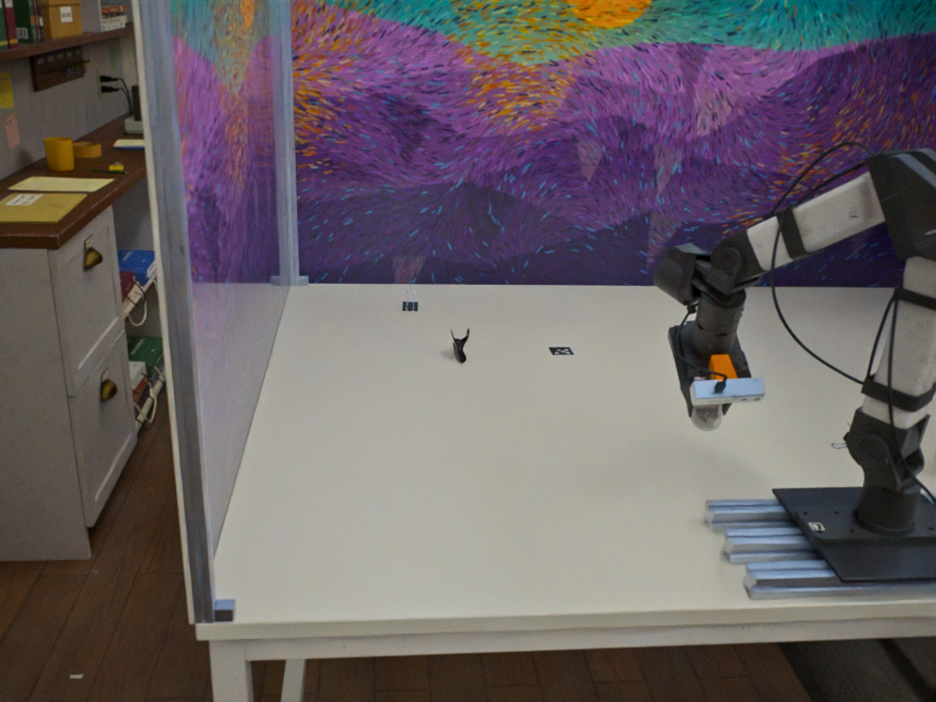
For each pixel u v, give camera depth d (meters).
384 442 1.338
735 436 1.400
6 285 2.160
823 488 1.189
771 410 1.493
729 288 1.134
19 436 2.306
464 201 1.982
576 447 1.347
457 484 1.234
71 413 2.299
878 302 2.049
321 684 2.058
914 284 0.984
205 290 1.006
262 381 1.515
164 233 0.794
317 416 1.409
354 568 1.049
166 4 0.731
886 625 1.053
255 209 1.426
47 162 2.787
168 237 0.796
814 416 1.478
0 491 2.357
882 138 2.021
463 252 2.025
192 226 0.935
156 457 2.988
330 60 1.847
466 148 1.940
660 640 1.029
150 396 3.125
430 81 1.881
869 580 1.009
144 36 0.733
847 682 2.121
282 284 1.842
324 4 1.807
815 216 1.050
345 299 1.926
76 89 3.310
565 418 1.436
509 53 1.876
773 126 1.987
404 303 1.874
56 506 2.389
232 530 1.111
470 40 1.859
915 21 1.932
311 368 1.580
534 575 1.050
